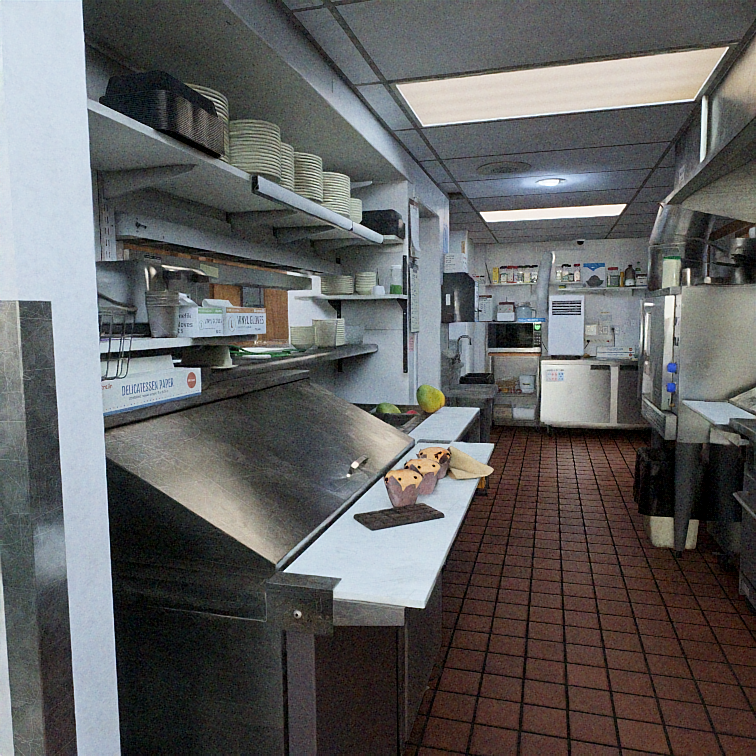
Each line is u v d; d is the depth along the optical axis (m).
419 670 1.831
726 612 2.820
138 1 1.471
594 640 2.586
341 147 2.743
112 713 0.809
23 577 0.686
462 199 4.728
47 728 0.701
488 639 2.606
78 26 0.734
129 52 1.749
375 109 2.664
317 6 1.783
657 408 3.688
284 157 2.089
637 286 6.982
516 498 4.625
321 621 0.982
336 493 1.414
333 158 2.930
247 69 1.877
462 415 3.037
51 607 0.704
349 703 1.180
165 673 1.073
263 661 1.018
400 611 0.945
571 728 2.036
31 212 0.672
